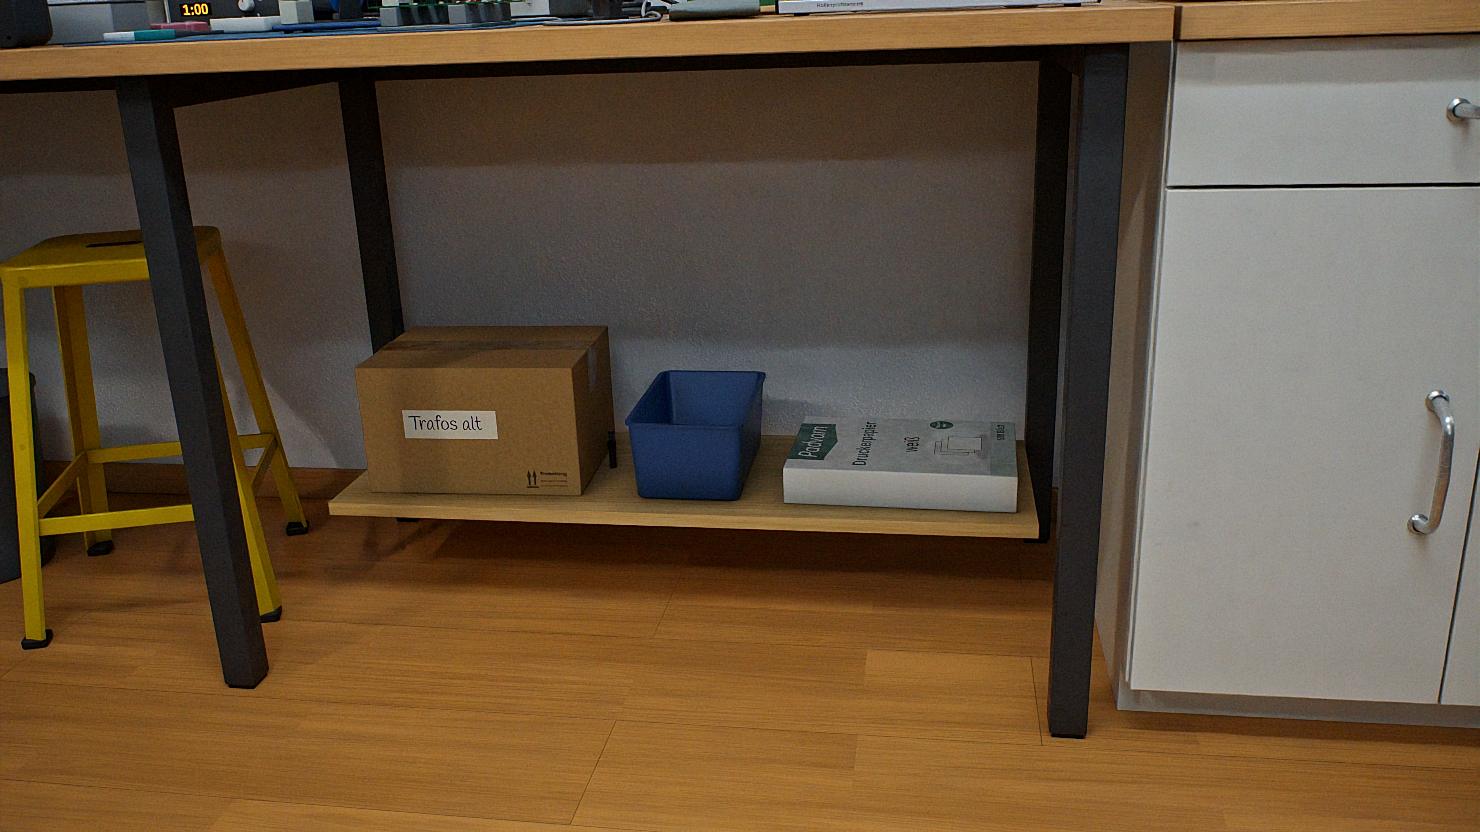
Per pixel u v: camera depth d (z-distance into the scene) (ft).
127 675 5.148
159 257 4.451
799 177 5.949
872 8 3.927
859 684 4.868
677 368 6.360
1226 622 4.235
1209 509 4.120
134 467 7.056
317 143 6.299
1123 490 4.566
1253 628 4.226
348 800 4.278
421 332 6.035
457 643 5.305
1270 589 4.172
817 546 6.091
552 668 5.076
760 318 6.203
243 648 4.937
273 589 5.570
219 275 5.931
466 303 6.440
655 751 4.490
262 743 4.632
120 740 4.684
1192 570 4.197
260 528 5.527
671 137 5.990
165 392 6.911
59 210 6.664
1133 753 4.360
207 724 4.770
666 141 6.000
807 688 4.855
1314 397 3.947
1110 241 3.881
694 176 6.032
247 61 4.027
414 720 4.744
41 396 7.057
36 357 6.981
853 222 5.974
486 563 6.052
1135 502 4.289
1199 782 4.187
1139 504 4.223
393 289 6.214
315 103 6.234
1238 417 4.008
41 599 5.352
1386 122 3.658
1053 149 5.425
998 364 6.075
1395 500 4.007
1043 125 5.400
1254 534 4.121
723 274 6.163
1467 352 3.825
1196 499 4.117
